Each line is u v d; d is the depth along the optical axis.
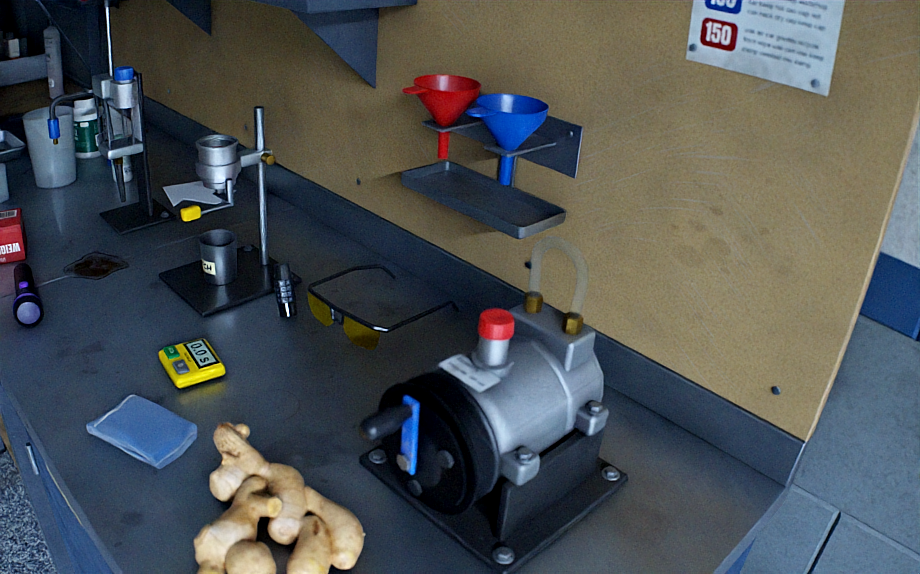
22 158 1.426
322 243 1.170
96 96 1.086
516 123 0.765
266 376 0.860
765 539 0.832
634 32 0.731
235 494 0.668
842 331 0.666
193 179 1.367
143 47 1.581
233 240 1.025
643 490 0.743
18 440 1.298
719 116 0.694
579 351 0.686
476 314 1.020
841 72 0.594
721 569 0.670
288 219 1.239
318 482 0.719
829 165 0.629
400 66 0.994
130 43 1.631
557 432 0.681
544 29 0.809
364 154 1.108
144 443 0.709
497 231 0.959
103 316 0.938
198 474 0.710
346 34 0.970
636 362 0.856
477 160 0.946
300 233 1.196
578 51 0.787
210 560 0.587
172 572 0.601
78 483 0.676
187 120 1.500
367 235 1.156
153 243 1.129
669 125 0.737
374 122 1.069
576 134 0.822
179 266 1.071
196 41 1.388
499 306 0.992
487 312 0.643
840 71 0.594
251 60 1.260
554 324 0.700
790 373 0.719
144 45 1.574
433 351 0.934
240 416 0.793
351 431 0.790
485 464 0.610
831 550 0.768
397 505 0.702
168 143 1.537
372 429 0.569
